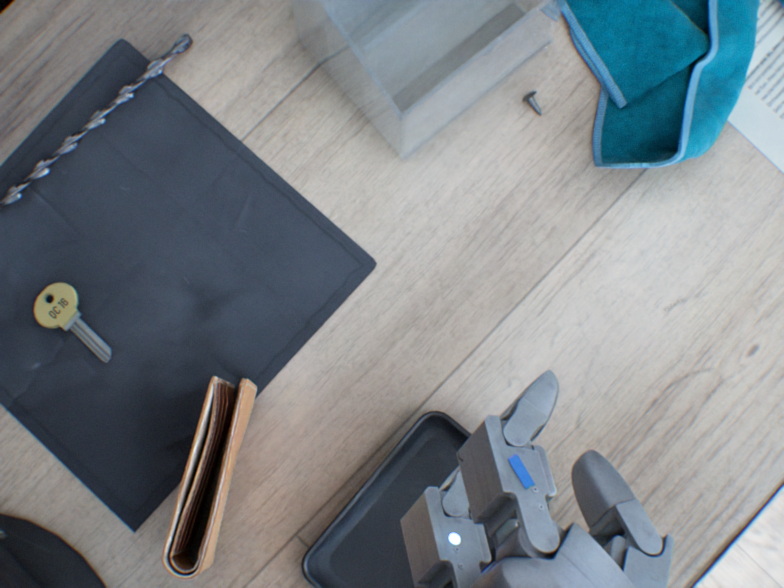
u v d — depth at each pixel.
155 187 0.726
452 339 0.715
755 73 0.740
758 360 0.715
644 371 0.714
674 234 0.726
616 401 0.711
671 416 0.710
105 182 0.726
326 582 0.687
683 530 0.700
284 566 0.695
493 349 0.715
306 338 0.714
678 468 0.705
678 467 0.705
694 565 0.697
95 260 0.719
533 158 0.732
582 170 0.731
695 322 0.718
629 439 0.708
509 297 0.719
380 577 0.692
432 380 0.712
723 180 0.731
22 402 0.706
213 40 0.741
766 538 1.605
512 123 0.735
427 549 0.528
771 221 0.727
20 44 0.740
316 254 0.721
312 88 0.737
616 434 0.708
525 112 0.736
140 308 0.715
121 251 0.720
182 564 0.644
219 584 0.693
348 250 0.722
